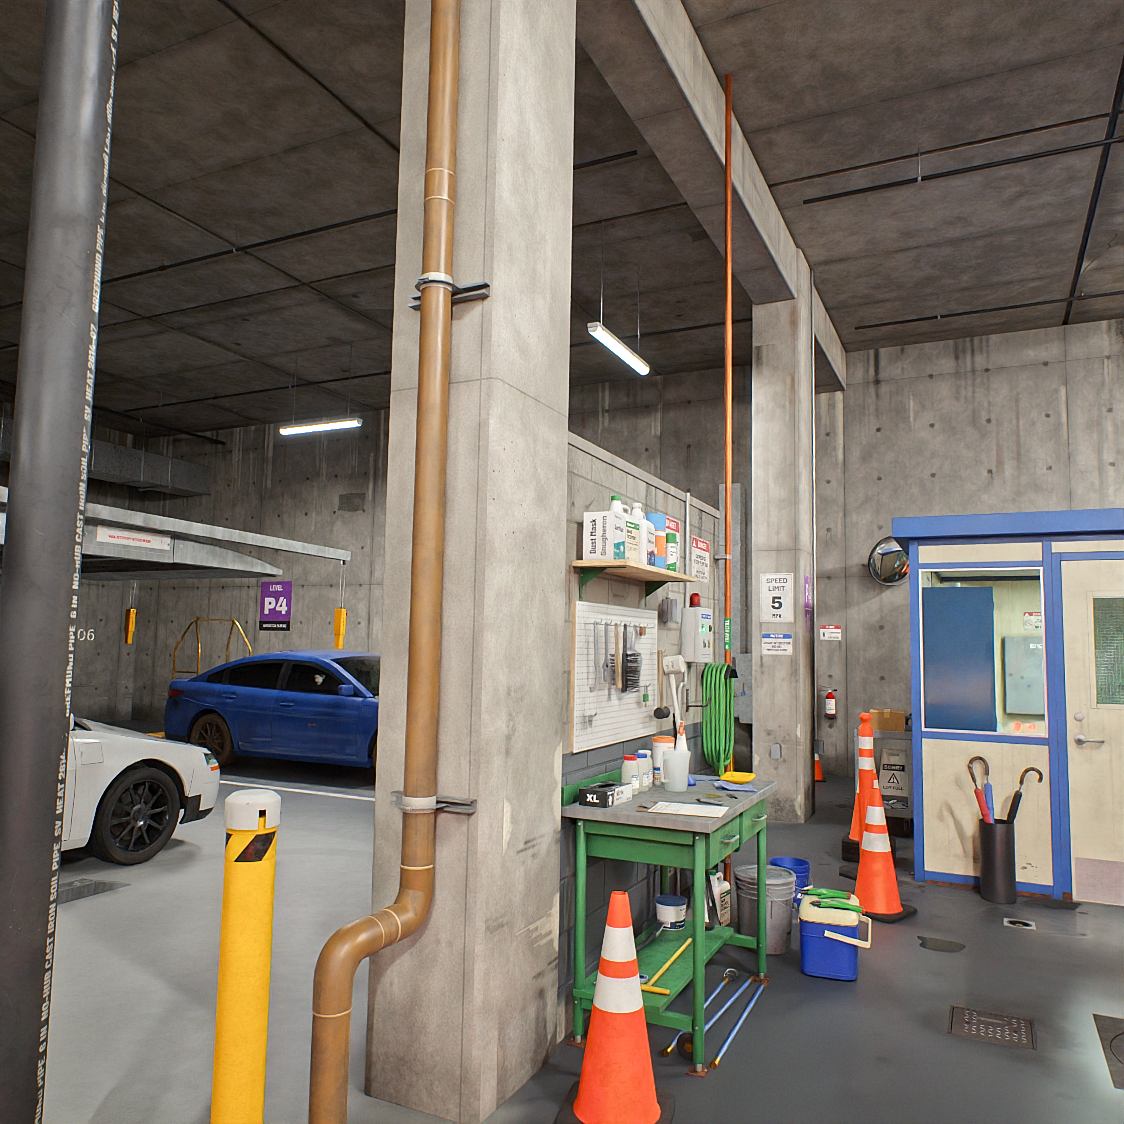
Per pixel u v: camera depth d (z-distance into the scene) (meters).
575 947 3.403
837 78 5.785
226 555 6.323
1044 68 5.646
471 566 2.970
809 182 7.075
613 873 3.901
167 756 6.151
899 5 5.121
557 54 3.505
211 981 3.916
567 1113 2.814
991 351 10.360
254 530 15.269
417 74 3.274
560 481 3.437
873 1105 2.958
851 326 10.198
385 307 9.904
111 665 15.855
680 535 4.877
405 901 2.760
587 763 3.677
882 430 10.820
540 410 3.295
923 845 5.854
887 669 10.539
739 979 4.061
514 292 3.132
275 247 8.447
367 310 10.005
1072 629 5.593
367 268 8.883
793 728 7.848
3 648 1.964
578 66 5.718
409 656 2.877
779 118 6.233
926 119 6.211
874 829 5.160
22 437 2.006
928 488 10.525
